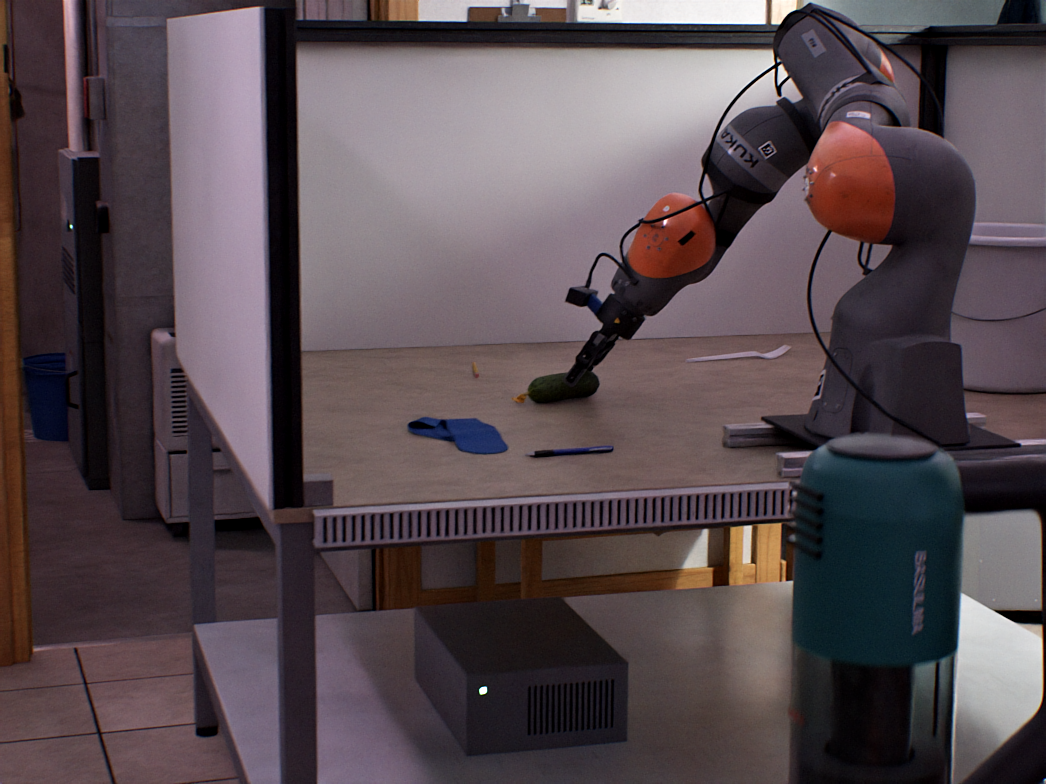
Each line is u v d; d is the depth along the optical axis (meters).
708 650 3.636
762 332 4.057
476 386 3.421
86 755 3.727
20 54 7.402
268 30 2.399
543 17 4.384
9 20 7.369
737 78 3.945
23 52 7.404
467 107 3.806
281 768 2.613
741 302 4.032
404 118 3.776
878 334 2.764
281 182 2.445
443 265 3.848
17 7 7.369
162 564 5.098
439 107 3.791
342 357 3.730
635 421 3.109
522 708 3.097
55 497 5.844
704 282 4.003
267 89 2.411
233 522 5.551
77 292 5.826
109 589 4.862
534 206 3.877
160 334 5.368
